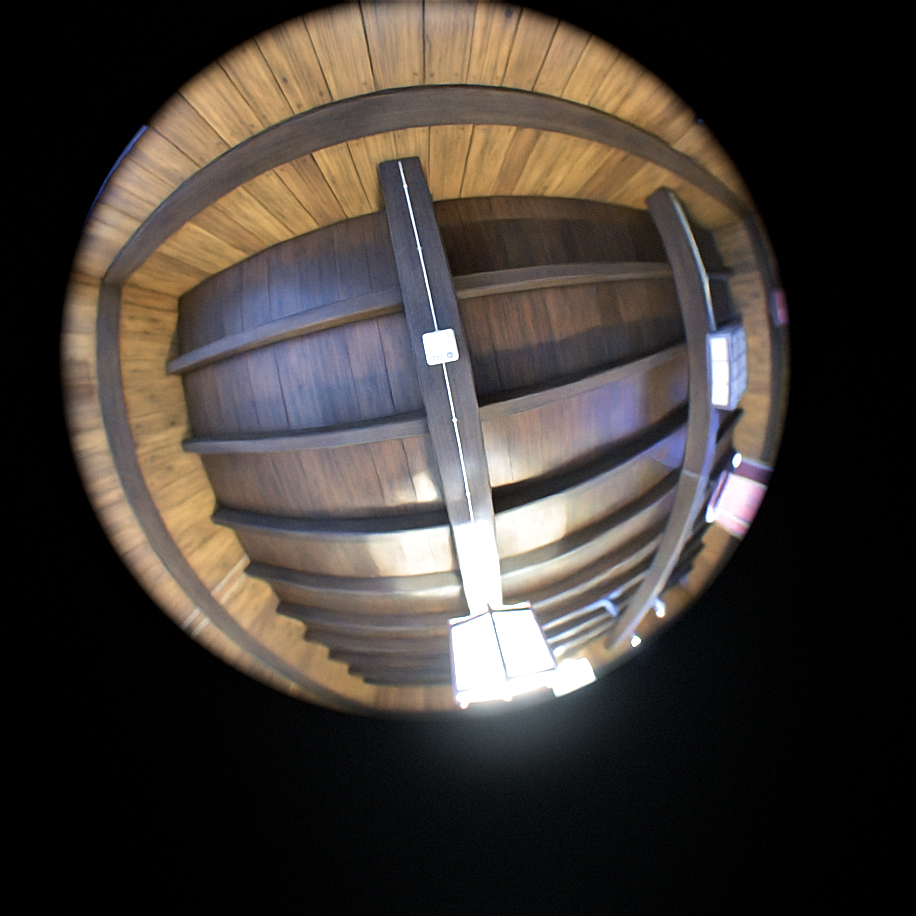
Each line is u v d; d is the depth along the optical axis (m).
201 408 0.905
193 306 0.905
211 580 0.528
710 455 0.603
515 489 0.903
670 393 0.904
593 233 0.904
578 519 0.904
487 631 0.351
